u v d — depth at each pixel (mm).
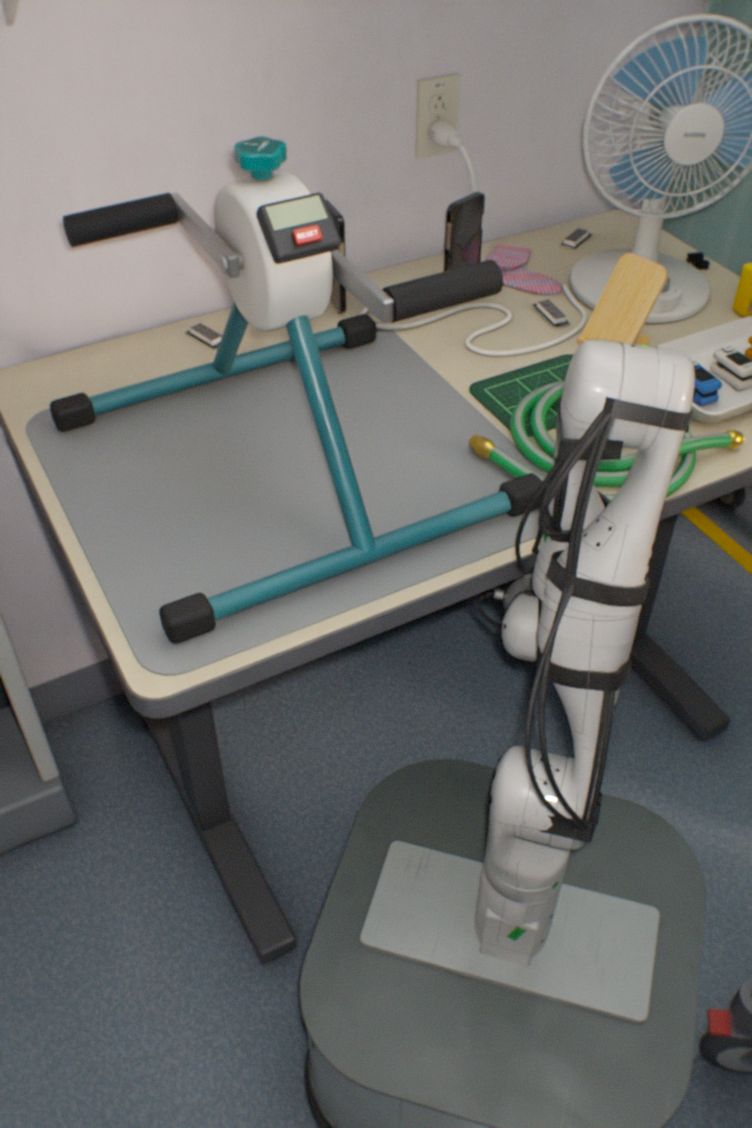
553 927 1251
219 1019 1470
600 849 1341
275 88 1341
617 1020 1176
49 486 1191
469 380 1352
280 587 1033
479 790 1408
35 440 1252
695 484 1196
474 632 2027
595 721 975
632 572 927
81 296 1391
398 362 1379
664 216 1413
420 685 1929
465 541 1119
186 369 1314
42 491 1184
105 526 1136
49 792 1627
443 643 2006
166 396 1320
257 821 1714
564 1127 1091
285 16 1287
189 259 1436
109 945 1552
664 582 2131
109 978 1514
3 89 1180
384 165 1494
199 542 1117
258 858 1663
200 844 1681
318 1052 1188
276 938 1512
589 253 1618
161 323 1477
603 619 936
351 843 1348
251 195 963
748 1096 1389
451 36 1415
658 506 912
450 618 2055
